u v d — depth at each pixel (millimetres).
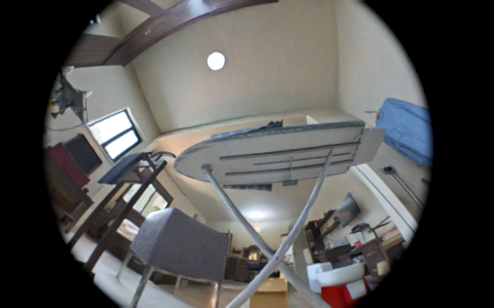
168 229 617
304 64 1681
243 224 342
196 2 836
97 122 1330
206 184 3936
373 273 565
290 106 2180
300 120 1960
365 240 1119
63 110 296
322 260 1553
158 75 2036
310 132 475
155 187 3225
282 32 1425
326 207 2672
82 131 1023
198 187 4116
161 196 3439
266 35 1498
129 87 1870
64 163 586
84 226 319
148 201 2856
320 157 530
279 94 2080
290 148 536
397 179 466
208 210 5166
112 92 1500
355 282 364
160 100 2377
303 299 790
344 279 403
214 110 2424
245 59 1790
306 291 146
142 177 603
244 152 580
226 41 1626
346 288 355
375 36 624
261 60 1768
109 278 359
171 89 2215
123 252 996
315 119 1643
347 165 549
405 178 416
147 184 587
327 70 1645
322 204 2924
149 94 2299
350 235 1530
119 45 1023
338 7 870
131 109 1976
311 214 3733
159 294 526
